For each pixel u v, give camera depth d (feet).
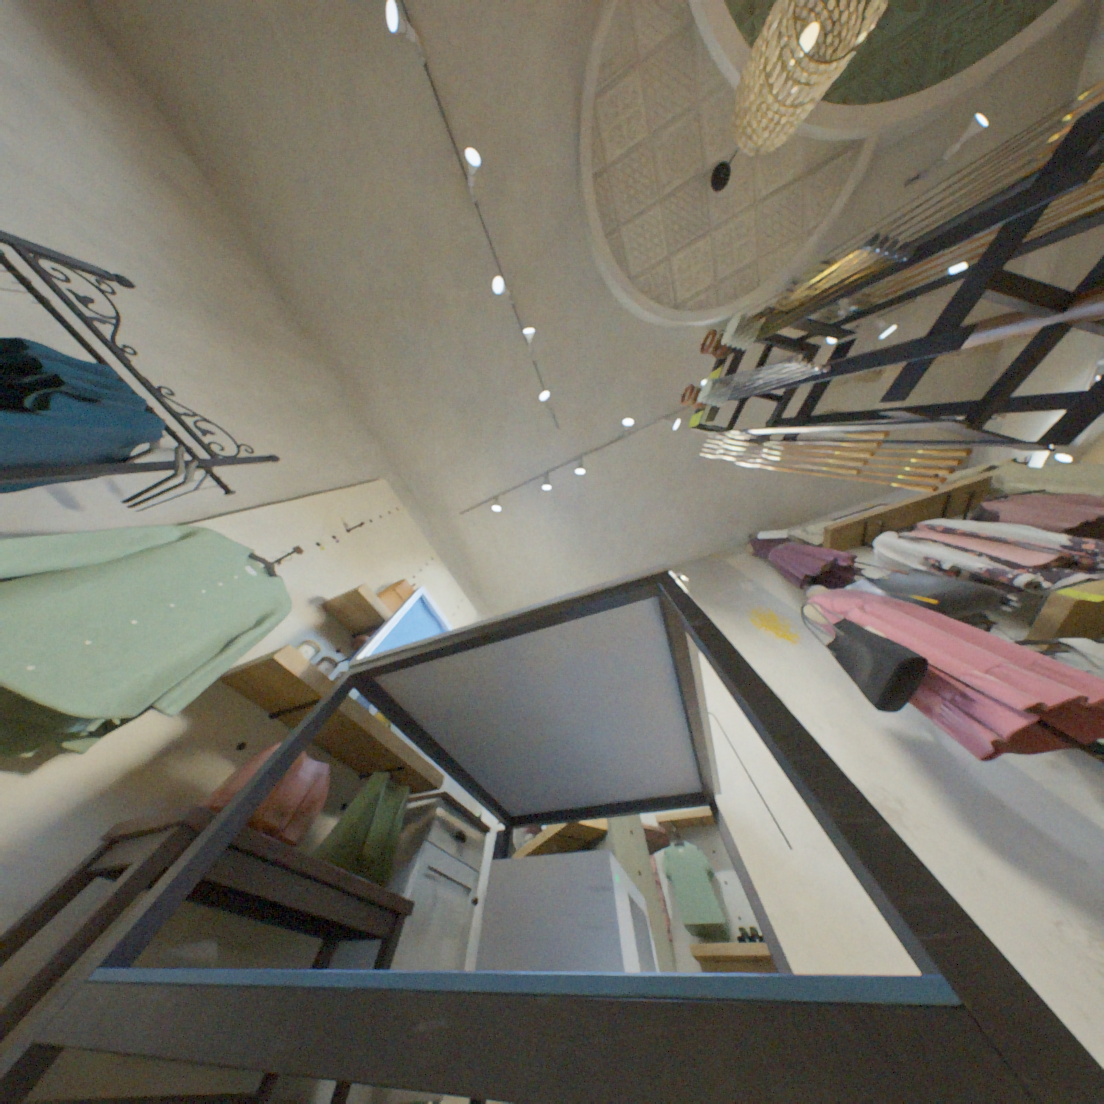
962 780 3.747
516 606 12.096
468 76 5.520
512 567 11.124
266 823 2.621
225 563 3.347
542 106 5.665
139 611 2.621
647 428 8.495
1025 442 1.560
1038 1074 0.536
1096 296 1.284
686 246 6.250
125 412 2.476
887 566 6.502
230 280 6.024
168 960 2.595
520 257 6.759
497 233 6.573
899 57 4.934
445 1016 0.860
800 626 6.574
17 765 2.291
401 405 8.428
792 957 3.206
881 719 4.601
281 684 3.521
